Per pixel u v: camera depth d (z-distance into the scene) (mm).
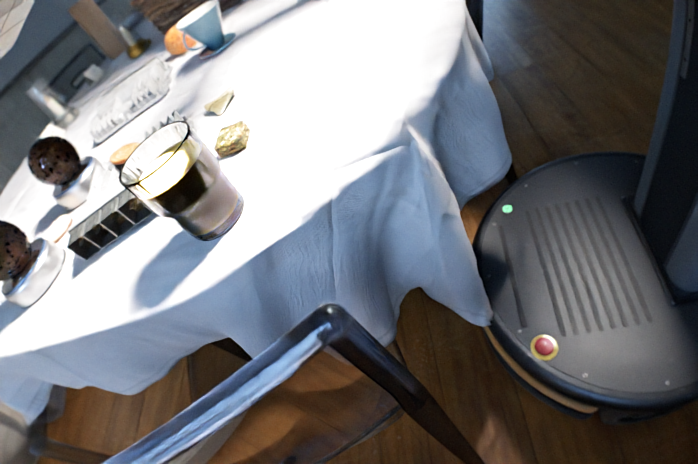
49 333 415
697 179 452
